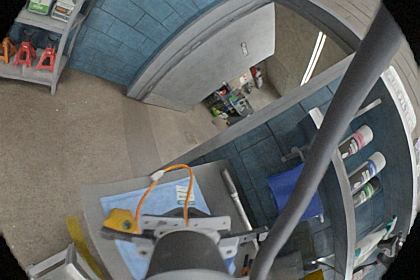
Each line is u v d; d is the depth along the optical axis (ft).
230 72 5.832
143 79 4.051
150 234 0.280
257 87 16.164
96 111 2.940
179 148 5.808
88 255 1.071
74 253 0.672
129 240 0.256
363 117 0.902
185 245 0.185
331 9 0.840
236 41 3.836
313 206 1.077
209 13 2.541
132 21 2.298
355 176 0.620
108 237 0.231
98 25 1.785
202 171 1.223
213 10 2.465
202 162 2.375
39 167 1.035
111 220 0.348
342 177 0.645
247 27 3.236
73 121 2.161
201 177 1.156
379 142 0.635
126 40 2.791
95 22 1.641
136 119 4.353
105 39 2.330
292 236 1.384
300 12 1.673
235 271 0.732
